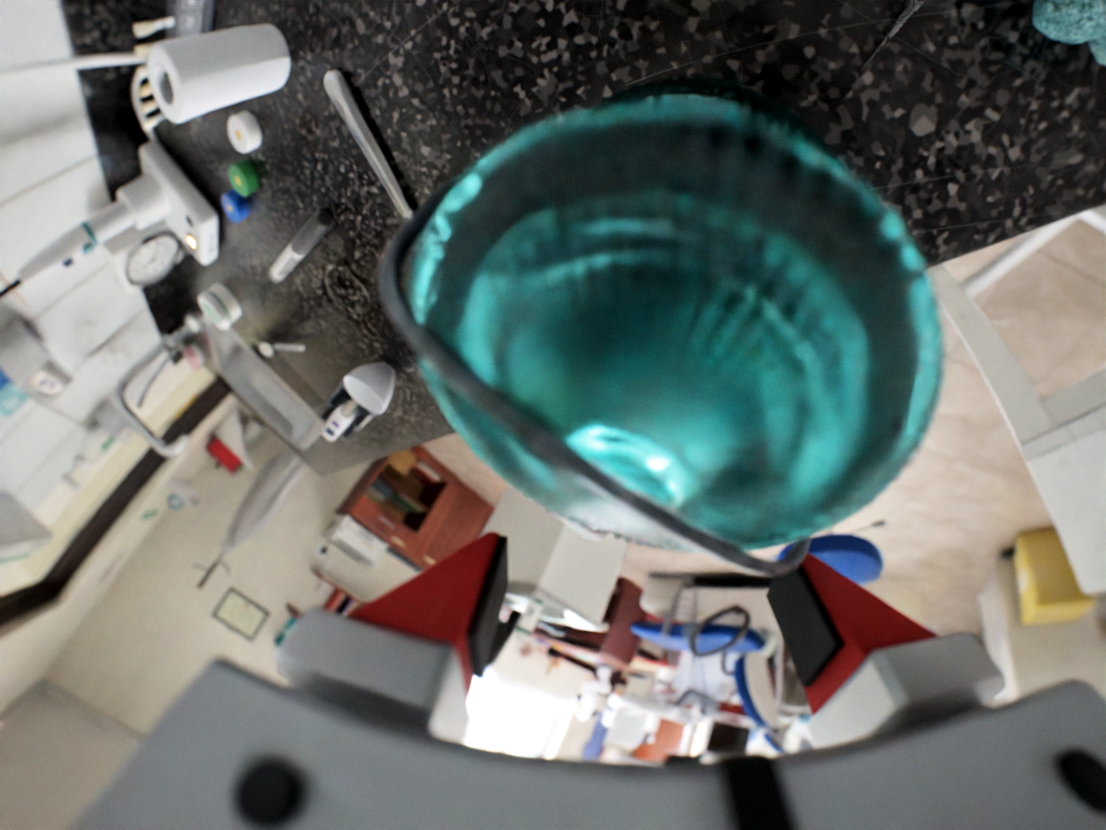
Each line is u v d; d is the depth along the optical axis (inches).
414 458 108.49
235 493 81.93
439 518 104.96
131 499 45.16
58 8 3.77
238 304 16.63
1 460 11.36
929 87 2.98
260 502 75.71
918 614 72.24
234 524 71.43
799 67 3.75
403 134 7.01
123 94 7.44
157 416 50.87
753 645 75.13
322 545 93.57
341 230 9.85
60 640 36.51
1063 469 5.71
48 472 16.84
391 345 13.03
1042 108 2.22
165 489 56.96
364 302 11.88
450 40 5.24
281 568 84.83
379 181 8.14
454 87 5.92
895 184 4.15
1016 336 25.47
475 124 6.38
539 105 5.73
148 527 60.84
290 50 6.02
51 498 18.95
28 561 28.67
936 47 2.59
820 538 36.93
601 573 58.32
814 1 3.01
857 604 2.04
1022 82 2.20
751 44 3.82
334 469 31.94
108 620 49.71
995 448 34.60
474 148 6.77
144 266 13.34
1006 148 2.82
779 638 79.90
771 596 2.84
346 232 9.83
